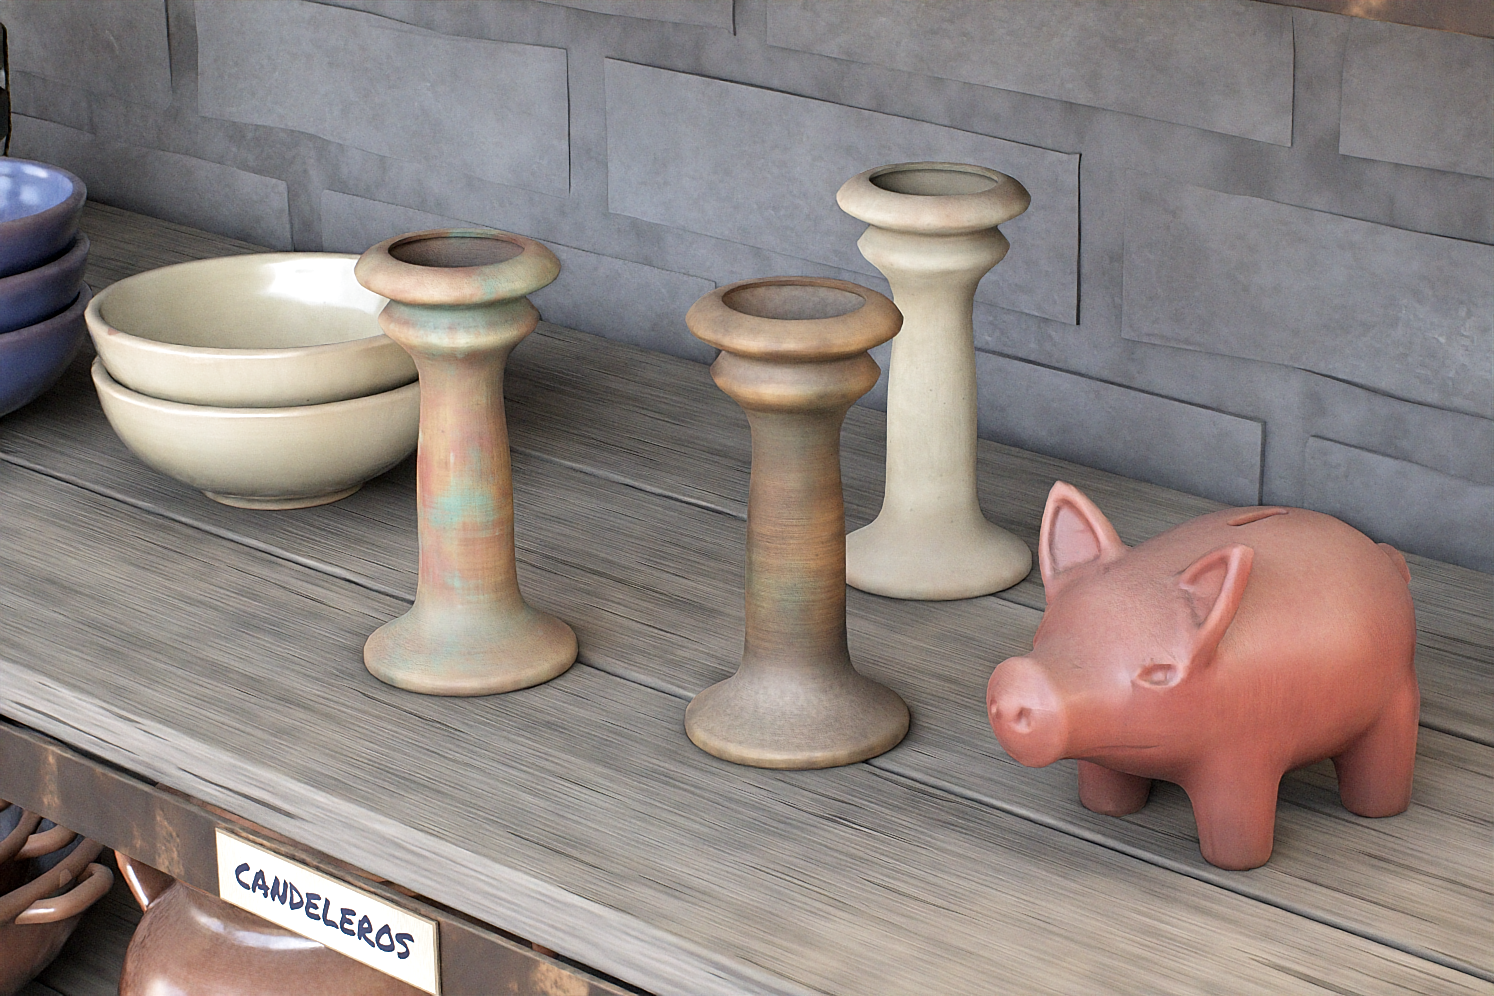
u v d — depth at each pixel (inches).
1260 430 58.14
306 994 62.82
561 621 52.38
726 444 60.88
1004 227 60.77
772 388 46.78
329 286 60.75
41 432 61.94
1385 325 55.95
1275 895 44.25
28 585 54.91
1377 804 46.22
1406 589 46.05
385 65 70.58
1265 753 44.37
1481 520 55.58
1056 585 45.27
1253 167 57.03
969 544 54.32
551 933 44.86
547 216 68.53
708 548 56.11
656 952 43.58
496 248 50.72
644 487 58.98
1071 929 43.43
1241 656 43.89
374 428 56.52
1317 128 56.03
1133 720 43.73
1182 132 57.83
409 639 51.15
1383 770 46.05
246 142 74.21
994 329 61.67
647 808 46.91
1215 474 58.94
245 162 74.38
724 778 47.79
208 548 56.37
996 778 47.68
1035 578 54.70
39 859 76.99
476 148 69.37
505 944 45.28
